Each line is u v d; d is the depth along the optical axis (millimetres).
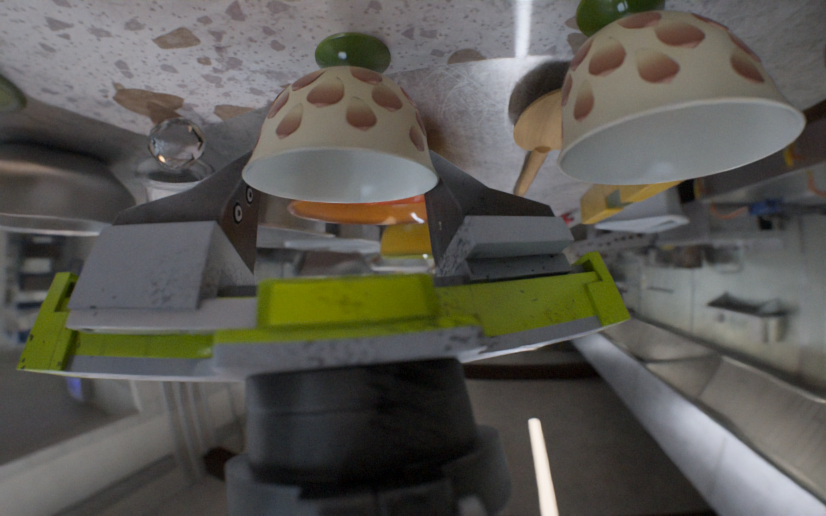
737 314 1507
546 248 93
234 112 141
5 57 54
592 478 1608
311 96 73
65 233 195
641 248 2613
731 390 1450
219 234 69
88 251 1671
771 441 971
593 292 91
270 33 85
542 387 3479
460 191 99
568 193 384
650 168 94
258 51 94
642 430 2095
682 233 1759
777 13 55
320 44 94
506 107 159
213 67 98
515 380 3797
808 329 1059
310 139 69
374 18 85
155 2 57
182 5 62
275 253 5577
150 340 54
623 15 65
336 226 421
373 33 93
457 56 110
